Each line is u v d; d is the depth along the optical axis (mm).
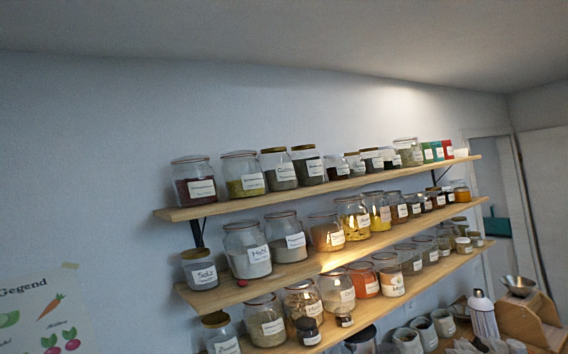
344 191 1078
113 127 707
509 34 917
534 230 2102
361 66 1100
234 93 892
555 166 1877
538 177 1971
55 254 611
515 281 1191
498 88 1849
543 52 1175
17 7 484
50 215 616
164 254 737
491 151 2279
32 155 610
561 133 1820
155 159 754
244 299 611
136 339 672
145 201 730
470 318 1219
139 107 744
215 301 591
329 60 996
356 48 905
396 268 955
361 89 1196
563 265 1949
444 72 1302
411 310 1216
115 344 648
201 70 844
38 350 577
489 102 1927
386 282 922
